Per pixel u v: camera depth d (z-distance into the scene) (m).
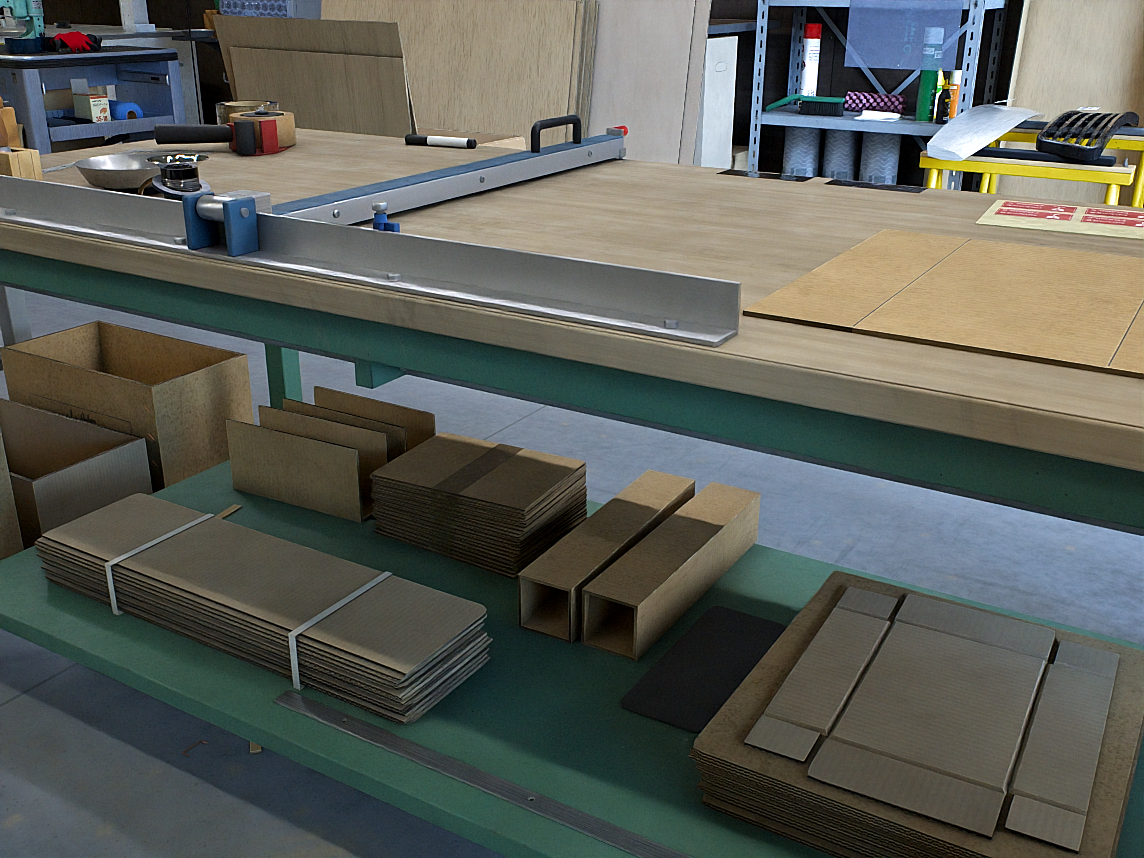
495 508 1.825
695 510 1.872
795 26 4.541
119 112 4.770
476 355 1.107
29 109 4.422
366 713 1.502
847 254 1.227
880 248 1.255
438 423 2.969
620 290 1.008
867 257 1.214
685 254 1.243
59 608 1.745
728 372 0.921
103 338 2.764
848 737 1.327
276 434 2.052
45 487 2.153
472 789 1.363
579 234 1.335
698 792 1.361
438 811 1.337
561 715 1.501
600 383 1.042
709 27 4.017
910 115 4.312
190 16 6.242
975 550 2.330
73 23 6.742
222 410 2.499
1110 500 0.839
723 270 1.176
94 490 2.252
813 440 0.949
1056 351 0.912
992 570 2.251
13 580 1.824
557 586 1.640
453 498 1.858
